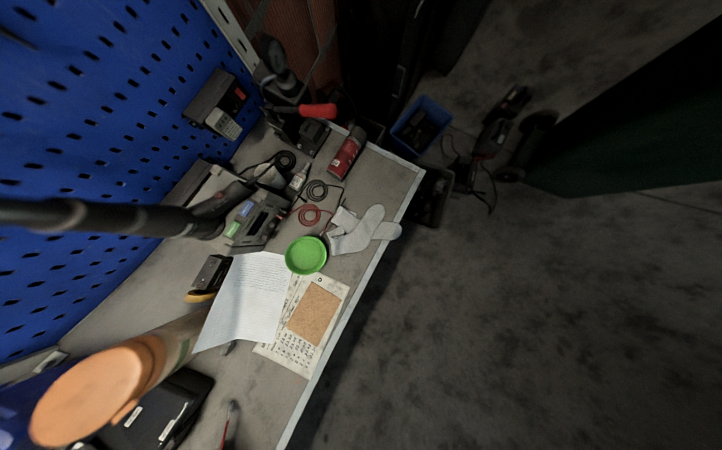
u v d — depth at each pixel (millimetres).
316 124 594
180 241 592
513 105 1419
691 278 1403
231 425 517
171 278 575
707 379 1327
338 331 542
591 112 1158
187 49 442
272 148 638
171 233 362
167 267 580
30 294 467
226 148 602
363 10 749
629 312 1371
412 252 1442
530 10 1741
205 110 474
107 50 375
